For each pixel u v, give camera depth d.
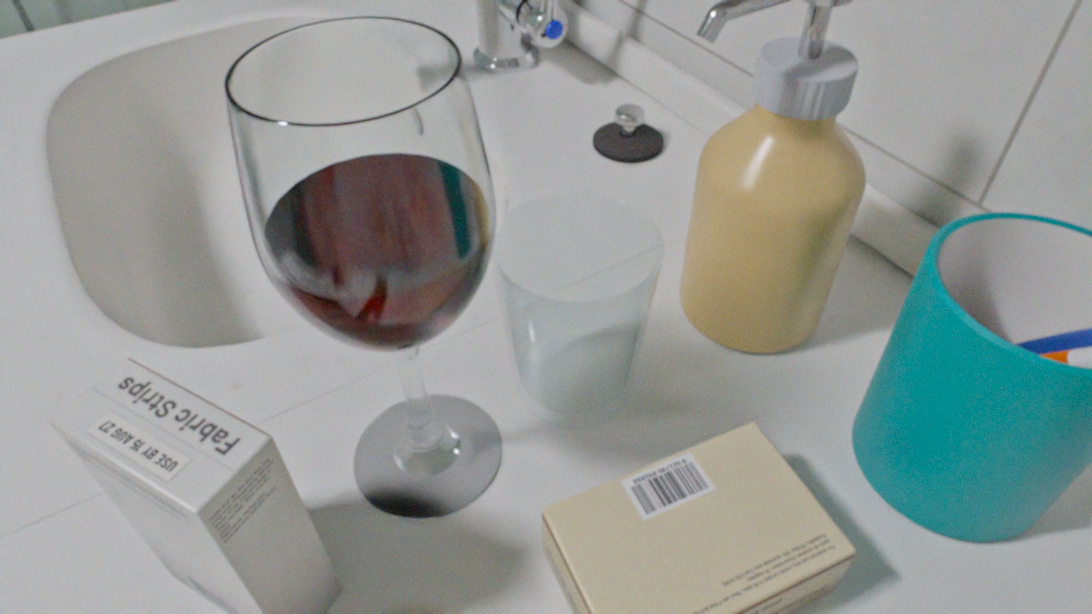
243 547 0.209
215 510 0.193
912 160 0.379
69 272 0.405
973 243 0.272
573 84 0.551
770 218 0.297
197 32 0.635
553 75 0.562
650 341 0.361
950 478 0.261
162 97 0.641
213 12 0.658
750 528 0.254
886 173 0.396
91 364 0.354
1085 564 0.276
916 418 0.261
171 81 0.640
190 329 0.541
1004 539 0.280
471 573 0.277
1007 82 0.322
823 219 0.296
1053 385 0.217
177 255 0.605
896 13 0.355
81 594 0.272
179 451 0.201
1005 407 0.230
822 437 0.319
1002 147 0.335
